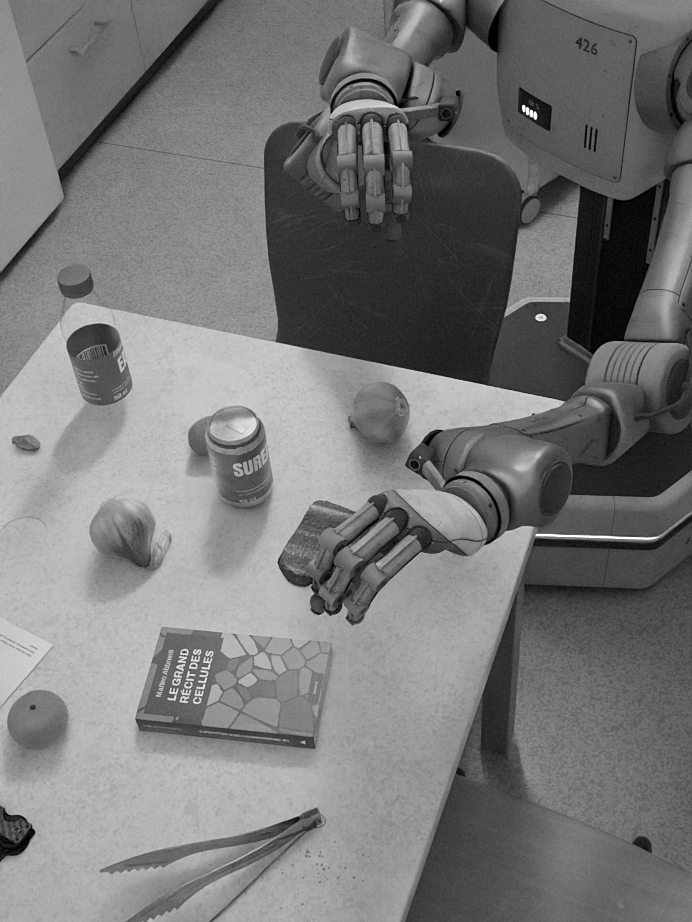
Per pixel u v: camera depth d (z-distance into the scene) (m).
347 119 1.053
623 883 1.346
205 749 1.174
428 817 1.109
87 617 1.293
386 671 1.218
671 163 1.427
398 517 0.942
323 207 1.810
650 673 2.039
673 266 1.363
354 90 1.138
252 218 3.000
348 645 1.243
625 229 1.938
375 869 1.079
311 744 1.159
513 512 1.040
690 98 1.428
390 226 1.062
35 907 1.080
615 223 1.950
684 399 1.305
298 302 1.922
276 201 1.837
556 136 1.663
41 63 2.862
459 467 1.099
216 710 1.176
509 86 1.704
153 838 1.116
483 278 1.766
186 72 3.507
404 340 1.880
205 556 1.337
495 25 1.753
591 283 2.077
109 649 1.262
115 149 3.259
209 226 2.991
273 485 1.400
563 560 2.077
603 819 1.871
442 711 1.182
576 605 2.144
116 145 3.272
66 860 1.108
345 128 1.046
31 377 1.559
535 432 1.171
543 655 2.079
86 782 1.160
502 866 1.370
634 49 1.487
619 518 1.981
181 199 3.078
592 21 1.505
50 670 1.250
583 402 1.271
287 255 1.882
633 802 1.886
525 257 2.814
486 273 1.759
